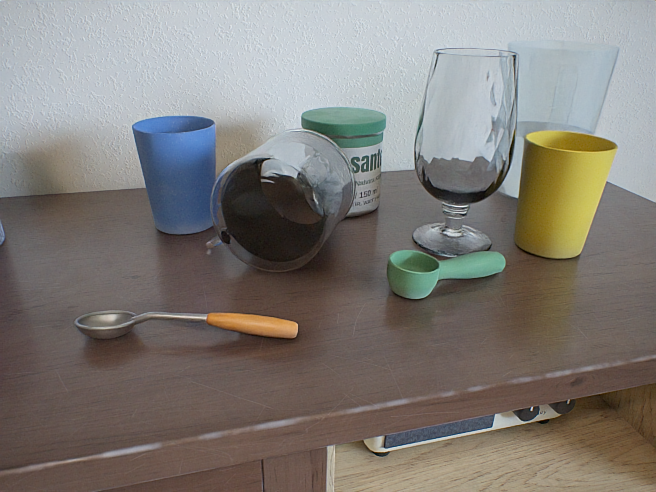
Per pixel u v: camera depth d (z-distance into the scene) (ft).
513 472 1.869
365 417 0.975
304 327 1.197
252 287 1.357
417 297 1.294
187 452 0.901
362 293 1.338
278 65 2.025
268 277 1.406
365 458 1.916
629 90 2.483
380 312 1.258
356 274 1.429
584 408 2.167
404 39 2.106
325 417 0.950
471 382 1.034
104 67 1.875
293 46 2.009
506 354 1.117
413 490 1.795
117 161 2.027
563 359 1.104
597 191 1.433
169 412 0.948
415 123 2.276
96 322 1.177
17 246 1.554
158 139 1.482
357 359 1.094
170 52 1.908
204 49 1.933
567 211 1.446
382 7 2.030
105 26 1.821
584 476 1.858
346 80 2.118
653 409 1.969
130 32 1.848
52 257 1.493
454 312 1.263
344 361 1.088
